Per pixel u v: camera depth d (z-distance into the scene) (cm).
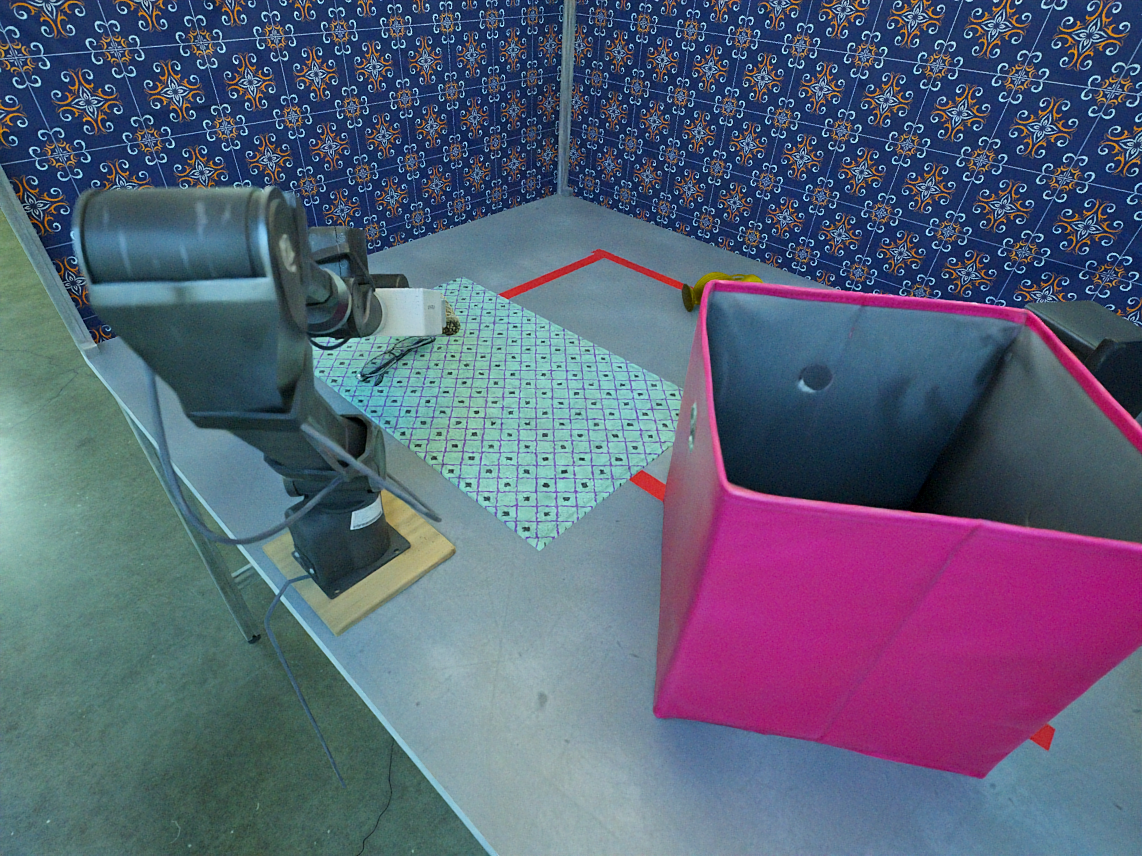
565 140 142.8
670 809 46.7
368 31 101.1
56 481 181.3
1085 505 42.6
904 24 91.1
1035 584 34.6
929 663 40.8
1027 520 48.0
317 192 107.6
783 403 60.2
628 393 87.3
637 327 102.6
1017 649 38.2
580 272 118.0
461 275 115.4
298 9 92.2
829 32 98.2
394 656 55.6
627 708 52.6
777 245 120.3
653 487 73.4
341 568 59.6
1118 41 77.1
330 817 116.2
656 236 133.0
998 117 88.5
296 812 116.7
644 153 131.6
